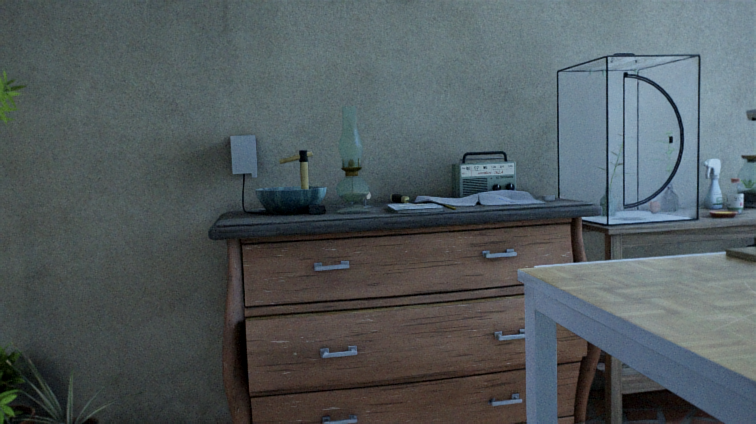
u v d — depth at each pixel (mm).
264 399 1721
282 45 2140
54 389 2105
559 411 1943
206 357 2190
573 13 2326
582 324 964
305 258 1753
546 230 1890
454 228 1817
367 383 1751
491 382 1837
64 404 2115
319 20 2155
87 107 2042
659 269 1140
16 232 2037
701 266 1152
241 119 2137
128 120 2069
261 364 1667
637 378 2021
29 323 2071
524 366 1846
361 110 2211
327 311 1742
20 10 1979
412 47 2225
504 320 1786
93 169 2063
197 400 2198
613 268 1166
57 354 2096
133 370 2148
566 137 2367
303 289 1742
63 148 2040
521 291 1848
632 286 1013
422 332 1732
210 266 2164
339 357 1694
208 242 2155
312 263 1754
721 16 2441
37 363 2087
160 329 2152
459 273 1815
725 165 2506
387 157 2245
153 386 2165
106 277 2103
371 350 1706
